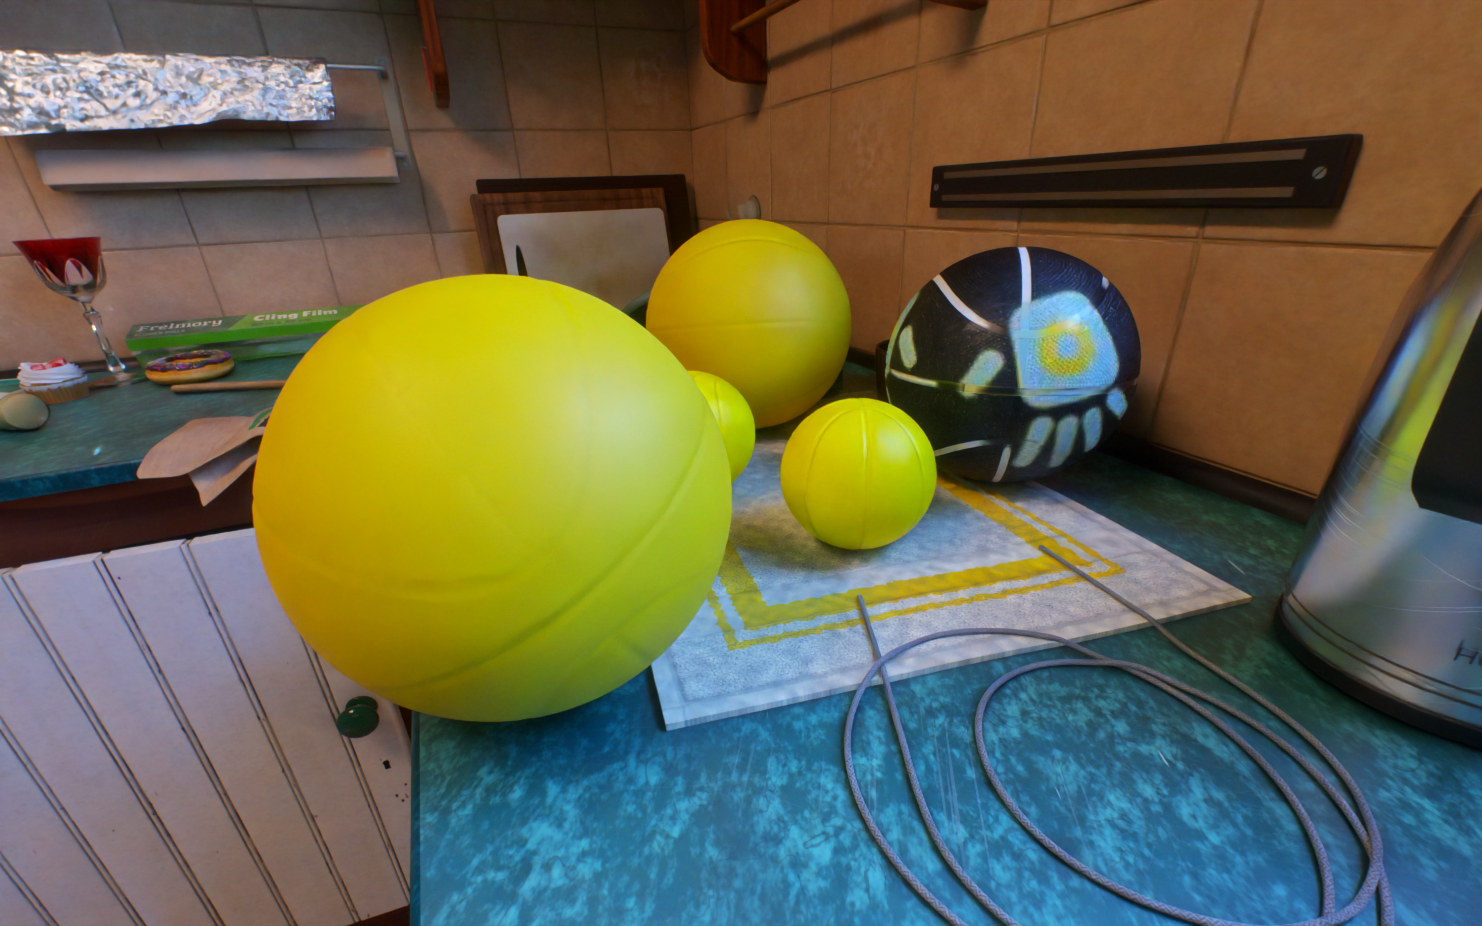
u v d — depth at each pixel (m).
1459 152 0.352
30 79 0.823
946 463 0.483
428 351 0.212
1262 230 0.442
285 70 0.921
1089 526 0.443
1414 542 0.261
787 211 1.006
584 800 0.260
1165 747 0.274
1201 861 0.228
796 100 0.923
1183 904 0.215
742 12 0.928
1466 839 0.232
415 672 0.218
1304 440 0.445
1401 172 0.374
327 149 1.007
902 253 0.783
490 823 0.252
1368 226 0.392
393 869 0.932
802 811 0.252
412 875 0.235
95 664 0.690
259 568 0.708
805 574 0.401
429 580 0.201
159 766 0.757
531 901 0.224
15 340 0.980
